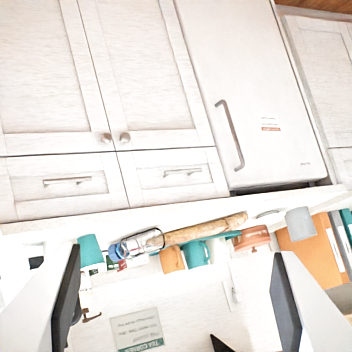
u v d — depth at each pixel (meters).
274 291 0.164
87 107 1.687
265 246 2.679
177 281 2.358
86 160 1.625
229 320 2.430
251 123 2.051
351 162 2.459
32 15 1.702
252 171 1.973
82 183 1.601
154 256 2.322
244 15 2.234
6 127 1.536
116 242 1.888
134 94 1.807
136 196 1.673
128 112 1.770
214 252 2.326
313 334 0.134
